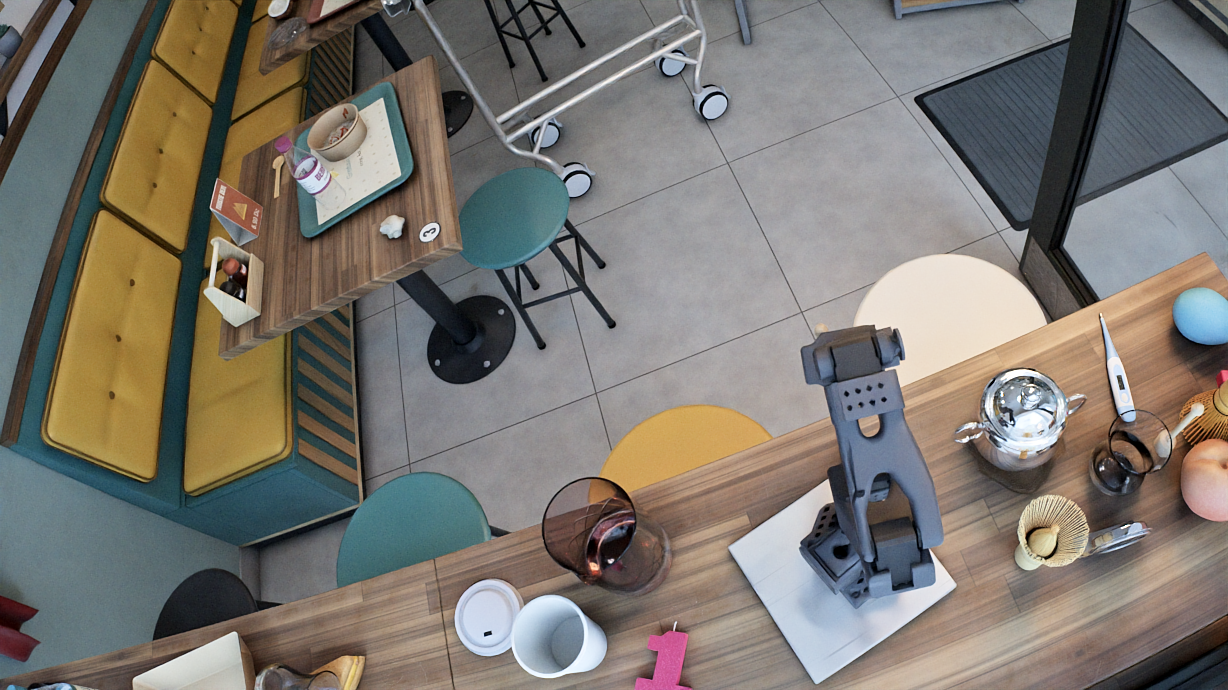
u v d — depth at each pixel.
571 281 2.201
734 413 1.113
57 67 1.863
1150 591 0.561
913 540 0.466
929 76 2.143
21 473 1.366
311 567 2.005
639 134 2.418
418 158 1.554
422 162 1.541
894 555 0.473
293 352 1.872
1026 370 0.633
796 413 1.766
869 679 0.620
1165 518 0.585
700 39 2.204
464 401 2.114
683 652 0.684
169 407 1.852
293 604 0.862
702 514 0.756
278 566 2.044
